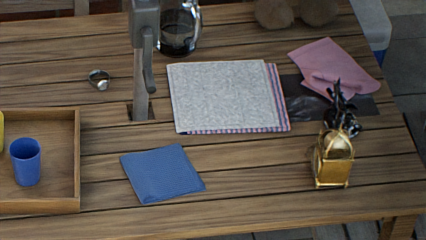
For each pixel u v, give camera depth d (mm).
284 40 2760
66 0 3182
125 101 2613
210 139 2511
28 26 2805
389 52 3840
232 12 2838
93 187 2410
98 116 2568
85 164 2459
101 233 2317
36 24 2810
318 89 2598
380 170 2438
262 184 2412
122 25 2804
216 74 2654
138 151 2497
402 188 2399
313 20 2762
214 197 2386
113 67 2690
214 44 2748
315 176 2395
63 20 2821
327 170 2353
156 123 2559
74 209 2346
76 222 2339
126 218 2346
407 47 3858
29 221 2342
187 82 2633
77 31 2789
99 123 2552
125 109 2584
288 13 2742
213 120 2540
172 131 2531
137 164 2434
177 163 2448
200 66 2675
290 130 2530
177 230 2321
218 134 2523
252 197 2385
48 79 2661
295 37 2765
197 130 2523
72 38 2770
